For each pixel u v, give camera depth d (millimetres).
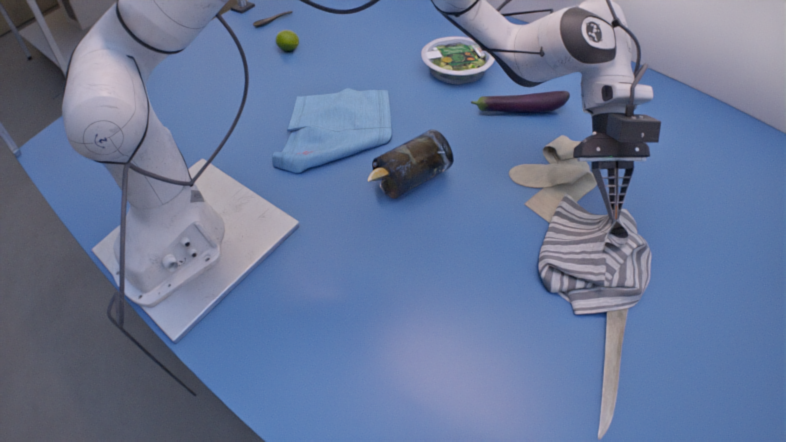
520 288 737
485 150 944
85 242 825
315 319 715
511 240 799
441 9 636
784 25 830
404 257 784
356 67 1156
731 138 962
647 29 1078
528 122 999
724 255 755
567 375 640
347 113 1018
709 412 579
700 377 616
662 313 692
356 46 1224
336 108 1020
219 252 775
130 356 1433
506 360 661
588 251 720
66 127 461
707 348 645
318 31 1290
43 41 2571
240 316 720
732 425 561
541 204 845
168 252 710
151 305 714
